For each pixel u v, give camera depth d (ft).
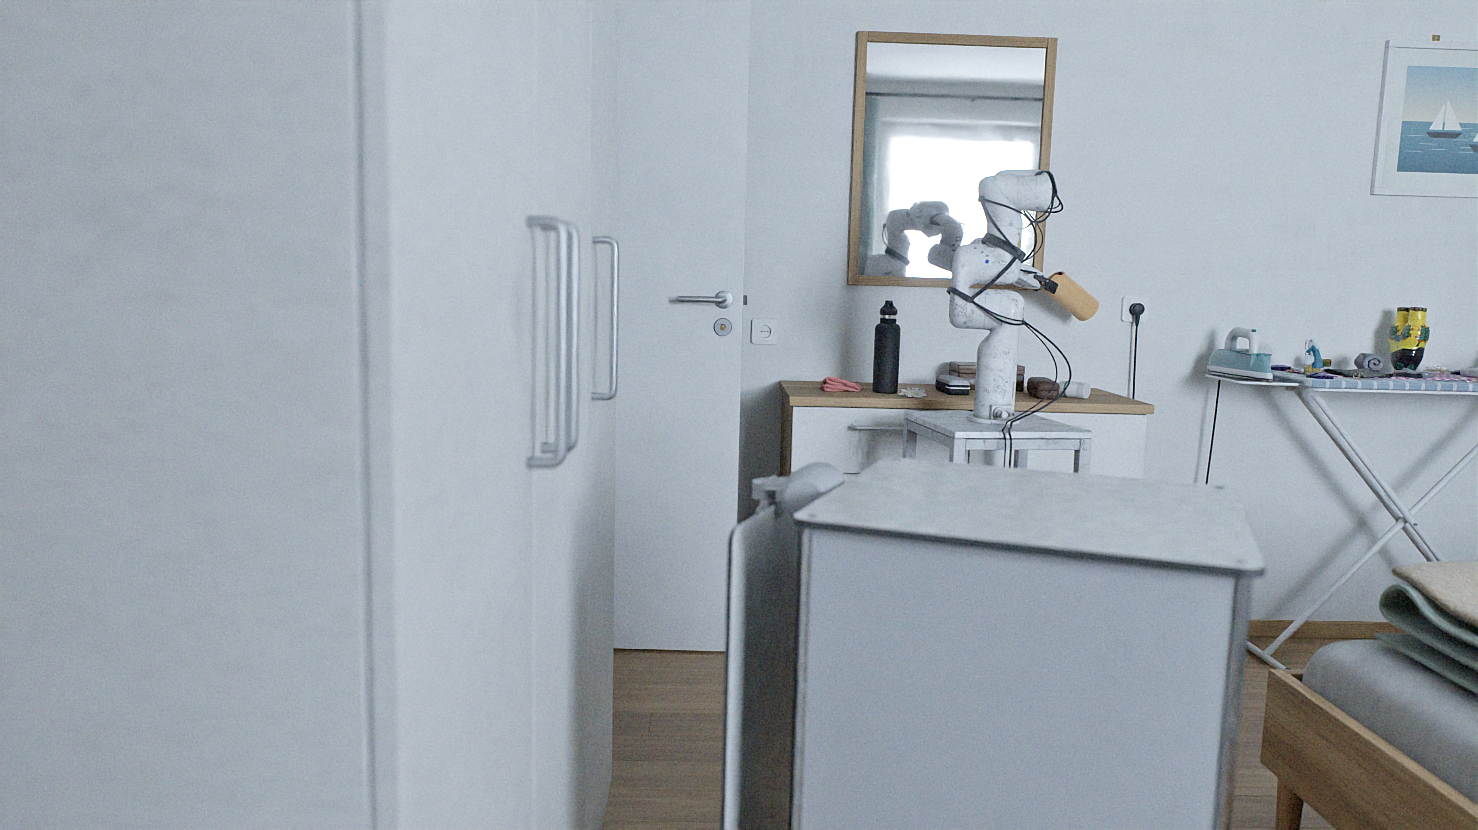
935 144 10.747
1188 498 4.222
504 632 3.247
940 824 3.685
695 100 9.895
